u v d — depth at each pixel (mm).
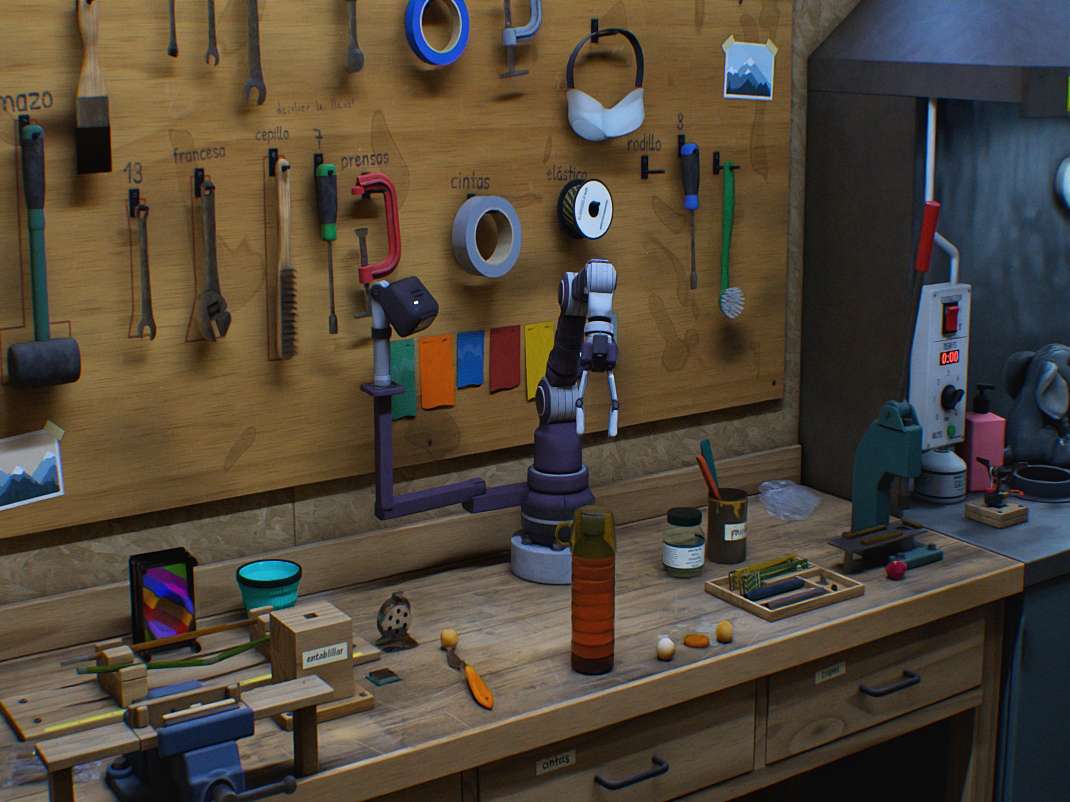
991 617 2757
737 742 2407
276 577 2497
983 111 3427
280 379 2519
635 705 2258
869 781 3158
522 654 2360
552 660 2336
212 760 1802
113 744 1783
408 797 2066
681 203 2947
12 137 2215
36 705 2131
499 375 2759
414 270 2635
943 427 2970
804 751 2504
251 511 2544
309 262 2520
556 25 2729
